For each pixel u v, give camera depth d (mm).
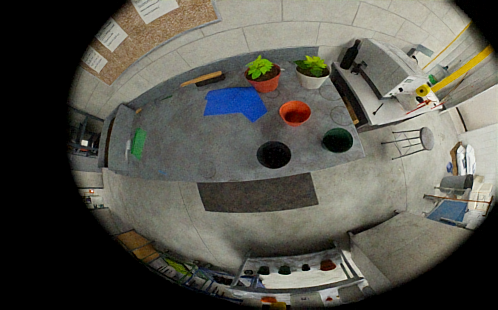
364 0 214
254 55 581
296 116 542
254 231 967
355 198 1138
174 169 439
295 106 501
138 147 463
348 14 336
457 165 990
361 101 627
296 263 590
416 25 264
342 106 566
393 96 557
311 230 985
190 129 521
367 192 1157
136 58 234
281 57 642
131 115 525
